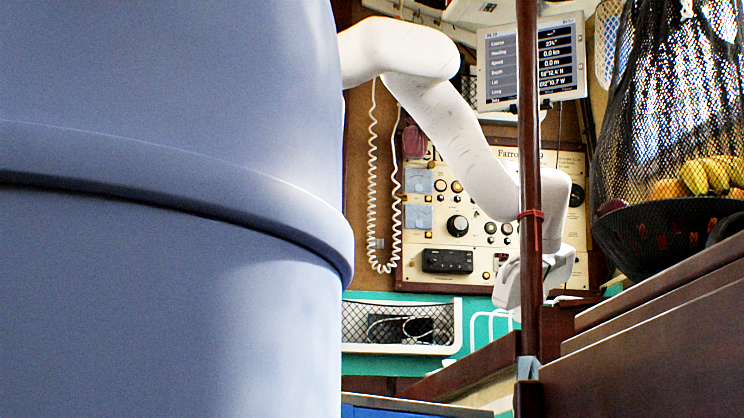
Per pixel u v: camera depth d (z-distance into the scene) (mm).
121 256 663
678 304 870
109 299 656
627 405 891
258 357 719
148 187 670
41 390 630
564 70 2895
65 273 646
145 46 691
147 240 674
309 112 792
